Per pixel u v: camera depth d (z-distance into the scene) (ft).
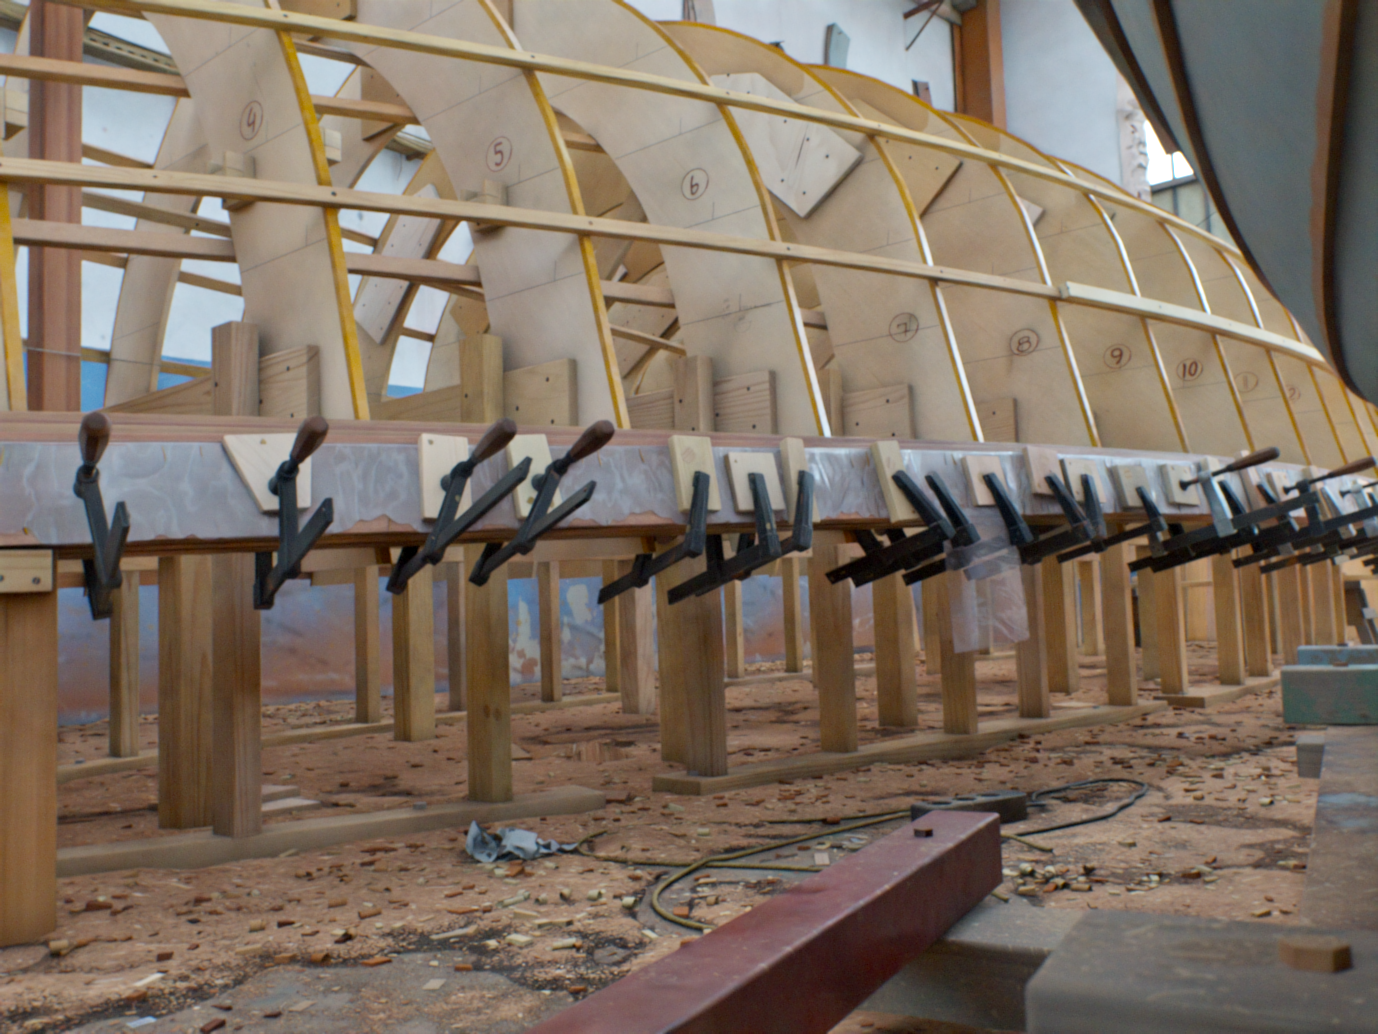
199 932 4.625
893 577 11.448
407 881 5.284
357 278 18.944
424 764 9.591
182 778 6.577
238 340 6.183
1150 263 11.577
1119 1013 1.031
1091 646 23.240
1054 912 3.569
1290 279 2.834
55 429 4.990
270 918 4.832
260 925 4.618
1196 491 9.250
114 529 4.163
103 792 8.337
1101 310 10.464
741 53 9.658
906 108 10.230
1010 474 7.835
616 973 3.979
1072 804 6.947
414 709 11.260
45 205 7.607
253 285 6.474
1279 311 13.372
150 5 6.015
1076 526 7.901
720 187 7.949
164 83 7.010
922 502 7.027
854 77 10.589
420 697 11.322
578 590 21.725
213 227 10.026
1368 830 2.824
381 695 18.661
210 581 6.785
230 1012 3.743
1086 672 18.329
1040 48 32.214
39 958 4.441
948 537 7.028
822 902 2.842
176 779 6.610
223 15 6.200
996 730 9.644
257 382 6.245
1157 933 1.205
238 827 5.978
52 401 7.545
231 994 3.926
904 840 3.547
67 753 11.870
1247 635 14.554
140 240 6.389
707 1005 2.149
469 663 6.972
